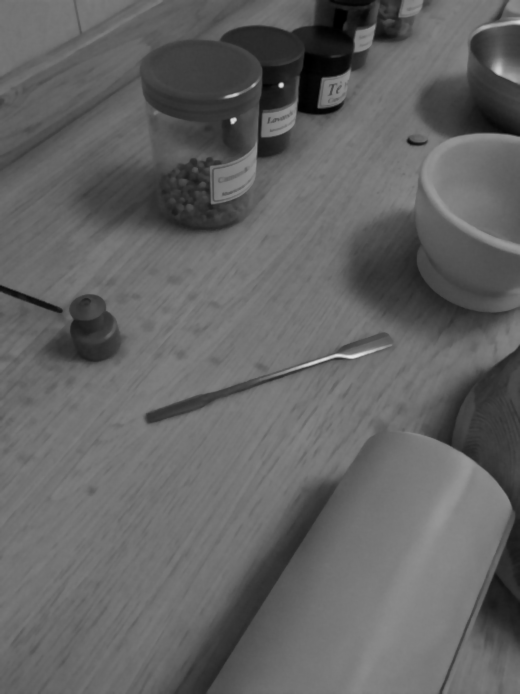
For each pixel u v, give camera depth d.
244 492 0.309
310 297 0.403
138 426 0.331
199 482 0.312
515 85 0.487
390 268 0.426
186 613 0.270
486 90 0.517
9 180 0.466
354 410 0.346
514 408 0.278
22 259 0.410
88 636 0.262
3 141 0.462
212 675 0.255
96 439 0.324
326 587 0.210
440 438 0.337
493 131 0.556
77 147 0.500
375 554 0.214
